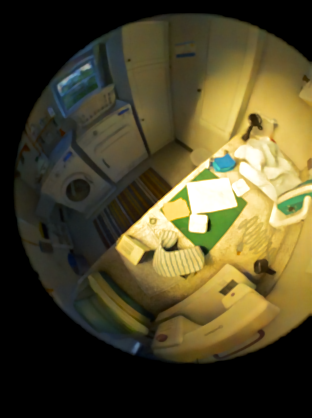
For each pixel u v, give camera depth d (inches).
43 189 15.95
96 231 46.16
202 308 8.86
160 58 20.58
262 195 19.38
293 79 6.93
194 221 16.18
